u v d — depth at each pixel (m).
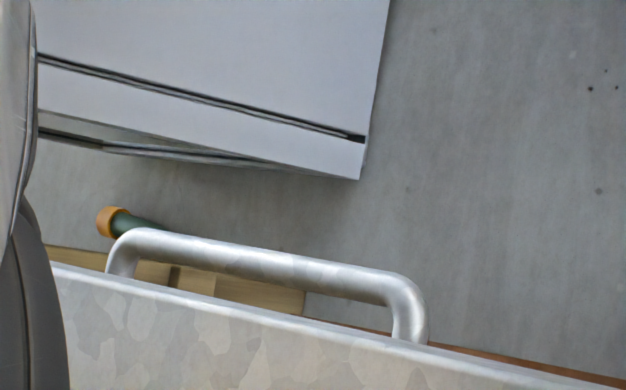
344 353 0.399
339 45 1.600
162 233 0.589
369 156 1.657
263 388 0.419
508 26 1.540
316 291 0.522
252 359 0.425
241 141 1.519
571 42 1.478
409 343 0.409
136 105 1.426
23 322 0.251
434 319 1.552
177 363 0.449
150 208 1.932
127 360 0.467
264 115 1.557
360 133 1.633
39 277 0.261
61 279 0.499
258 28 1.521
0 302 0.250
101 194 2.015
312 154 1.587
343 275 0.509
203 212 1.852
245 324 0.429
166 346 0.454
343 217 1.672
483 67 1.556
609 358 1.389
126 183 1.978
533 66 1.508
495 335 1.490
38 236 0.272
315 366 0.406
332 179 1.694
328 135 1.622
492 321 1.496
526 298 1.469
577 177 1.447
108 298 0.479
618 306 1.390
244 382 0.426
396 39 1.655
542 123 1.488
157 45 1.437
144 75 1.430
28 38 0.287
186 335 0.448
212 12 1.479
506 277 1.491
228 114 1.504
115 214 1.930
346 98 1.614
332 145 1.606
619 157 1.415
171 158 1.849
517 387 0.355
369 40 1.630
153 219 1.924
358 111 1.628
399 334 0.486
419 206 1.591
